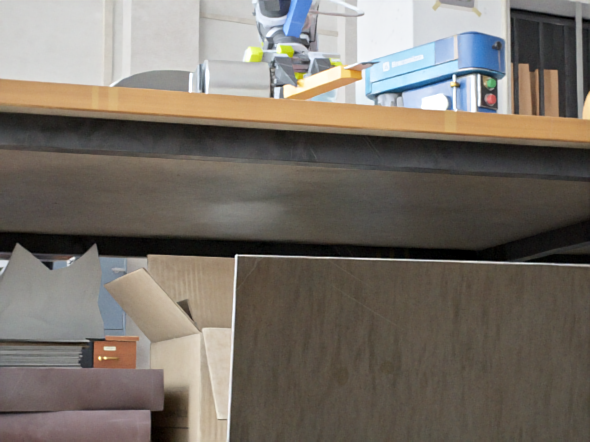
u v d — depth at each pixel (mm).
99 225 2551
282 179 2046
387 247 2871
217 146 1658
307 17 2232
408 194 2184
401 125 1649
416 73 3468
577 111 9530
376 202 2267
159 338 1820
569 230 2532
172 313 1670
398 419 564
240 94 1664
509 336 572
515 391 575
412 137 1733
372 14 4170
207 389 1625
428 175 2009
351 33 8381
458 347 568
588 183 2077
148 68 7747
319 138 1698
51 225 2551
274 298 549
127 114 1603
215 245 2764
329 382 557
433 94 3454
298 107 1614
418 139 1736
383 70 3561
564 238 2550
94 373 1608
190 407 1658
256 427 551
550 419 579
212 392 1626
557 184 2086
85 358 3080
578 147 1797
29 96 1525
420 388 565
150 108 1563
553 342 577
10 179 2051
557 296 575
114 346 7082
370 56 4164
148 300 1719
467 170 1750
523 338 574
